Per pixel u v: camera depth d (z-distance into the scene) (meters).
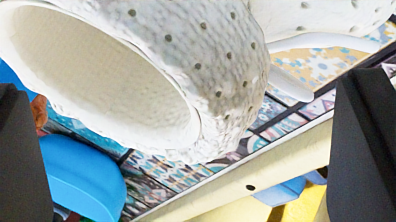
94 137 0.512
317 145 0.304
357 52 0.247
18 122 0.097
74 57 0.166
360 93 0.093
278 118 0.331
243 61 0.124
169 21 0.112
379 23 0.181
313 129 0.320
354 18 0.170
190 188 0.525
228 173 0.437
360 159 0.086
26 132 0.101
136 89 0.169
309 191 1.714
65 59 0.164
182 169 0.478
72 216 1.309
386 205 0.075
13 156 0.094
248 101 0.130
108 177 0.513
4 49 0.150
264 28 0.159
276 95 0.308
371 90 0.091
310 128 0.332
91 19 0.113
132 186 0.593
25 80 0.161
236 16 0.121
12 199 0.093
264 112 0.330
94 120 0.166
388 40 0.232
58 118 0.513
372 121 0.086
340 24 0.169
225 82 0.121
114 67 0.171
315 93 0.291
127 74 0.171
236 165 0.428
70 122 0.507
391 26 0.225
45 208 0.111
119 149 0.509
